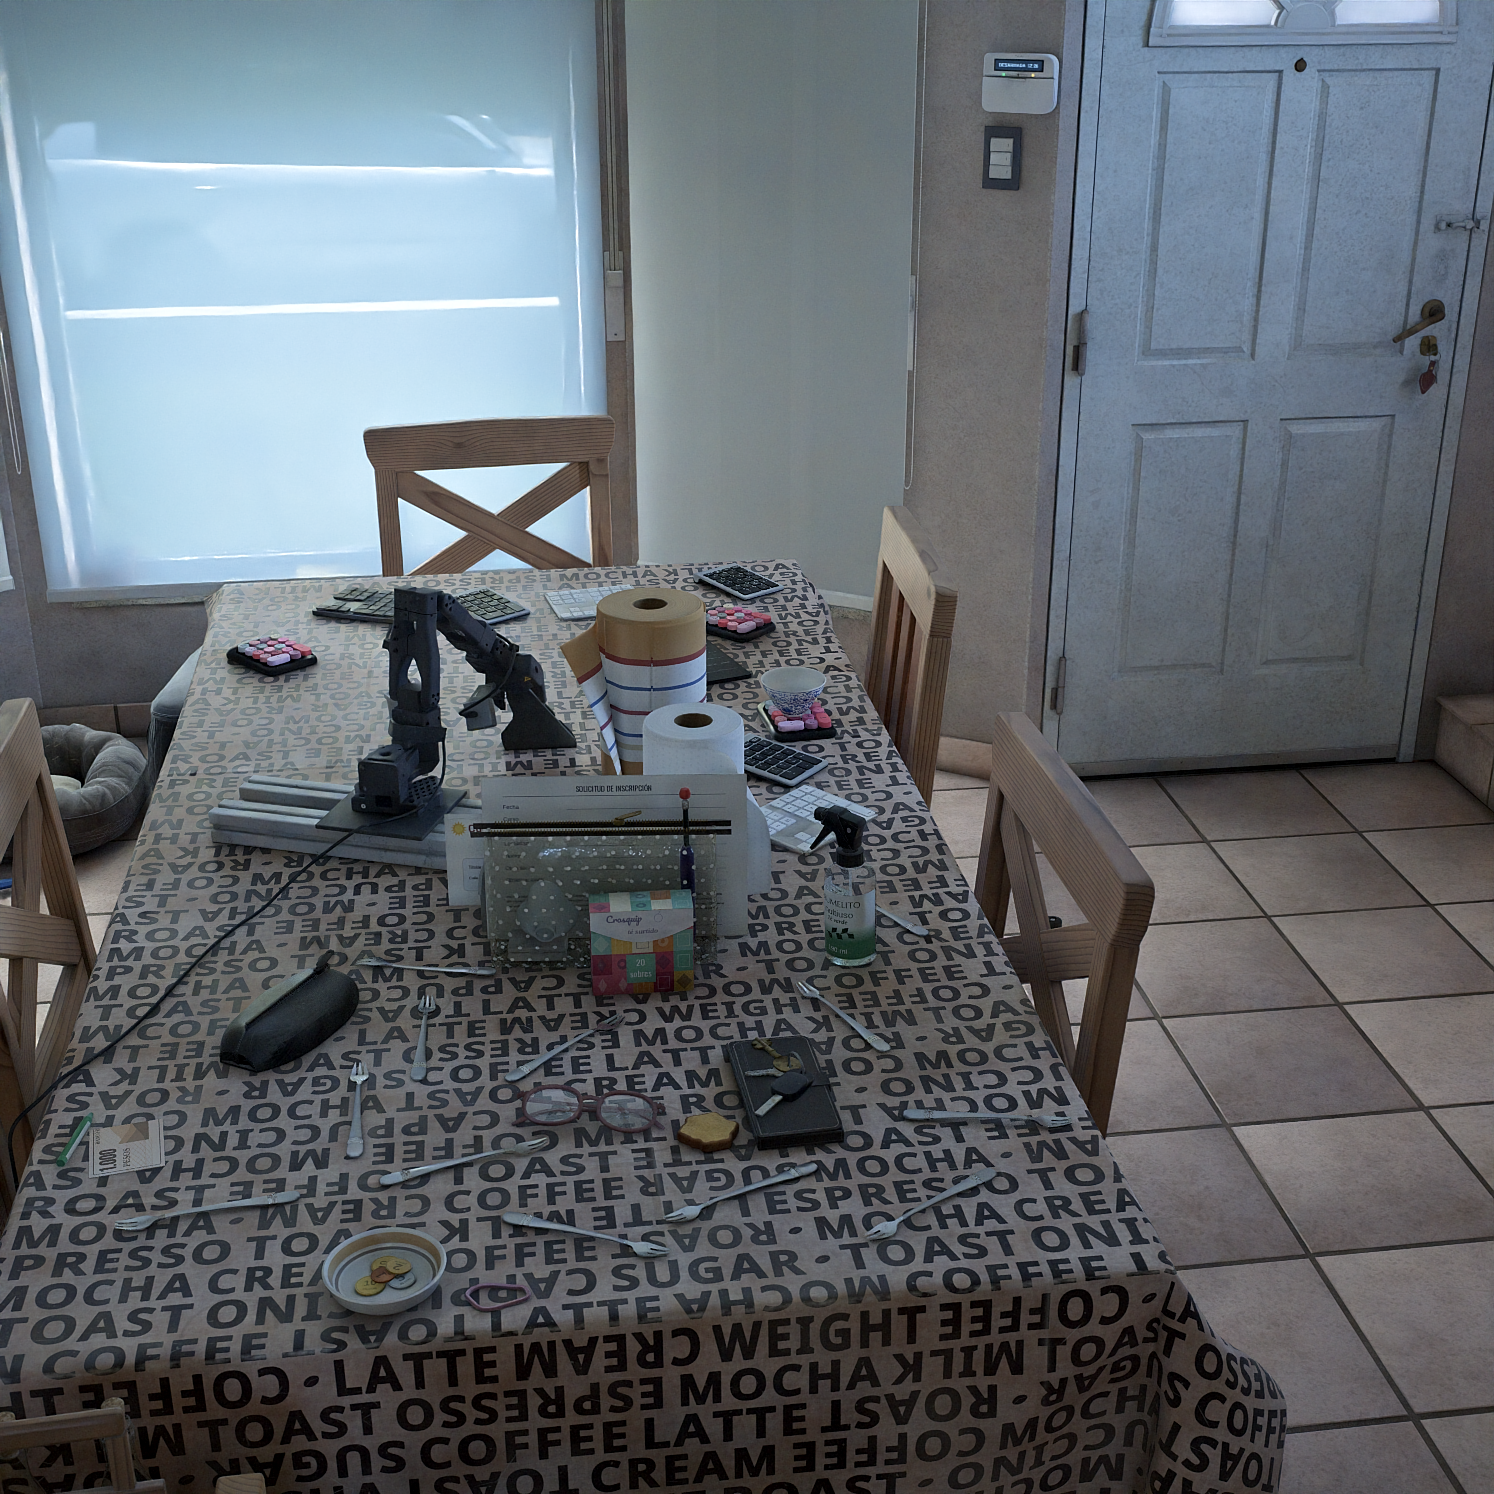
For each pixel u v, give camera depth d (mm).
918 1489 1660
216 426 4371
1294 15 3810
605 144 4292
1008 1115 1806
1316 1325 2714
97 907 3864
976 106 3902
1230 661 4349
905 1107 1834
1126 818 4233
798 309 4193
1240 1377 1639
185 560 4479
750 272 4215
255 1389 1530
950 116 3934
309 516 4480
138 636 4575
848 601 4383
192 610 4569
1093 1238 1650
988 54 3828
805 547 4391
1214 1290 2783
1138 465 4142
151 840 2361
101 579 4469
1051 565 4206
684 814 2037
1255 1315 2734
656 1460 1611
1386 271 4049
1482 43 3893
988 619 4289
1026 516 4162
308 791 2399
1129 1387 1678
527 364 4414
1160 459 4140
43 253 4179
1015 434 4108
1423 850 4085
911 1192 1712
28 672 4559
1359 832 4170
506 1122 1813
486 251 4305
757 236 4177
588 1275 1607
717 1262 1623
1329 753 4471
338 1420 1554
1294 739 4449
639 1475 1615
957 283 4051
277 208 4210
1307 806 4288
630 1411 1588
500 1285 1592
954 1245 1642
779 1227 1667
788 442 4317
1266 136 3911
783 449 4329
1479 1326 2712
